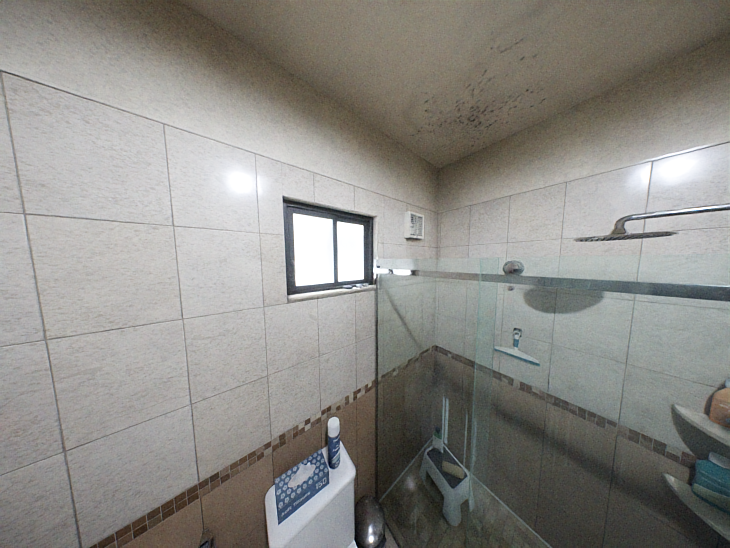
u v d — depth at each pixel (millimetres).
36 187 420
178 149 562
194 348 615
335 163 921
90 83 461
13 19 396
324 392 957
